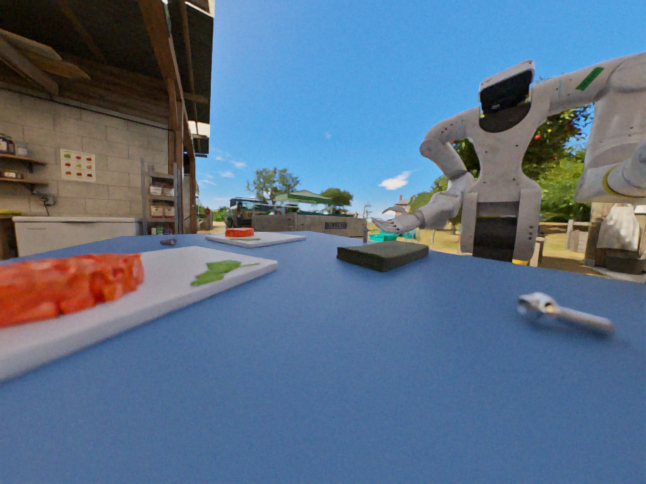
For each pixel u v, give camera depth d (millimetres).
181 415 55
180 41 1973
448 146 657
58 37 1720
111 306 100
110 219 1833
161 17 1405
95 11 1540
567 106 386
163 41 1620
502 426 53
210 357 80
